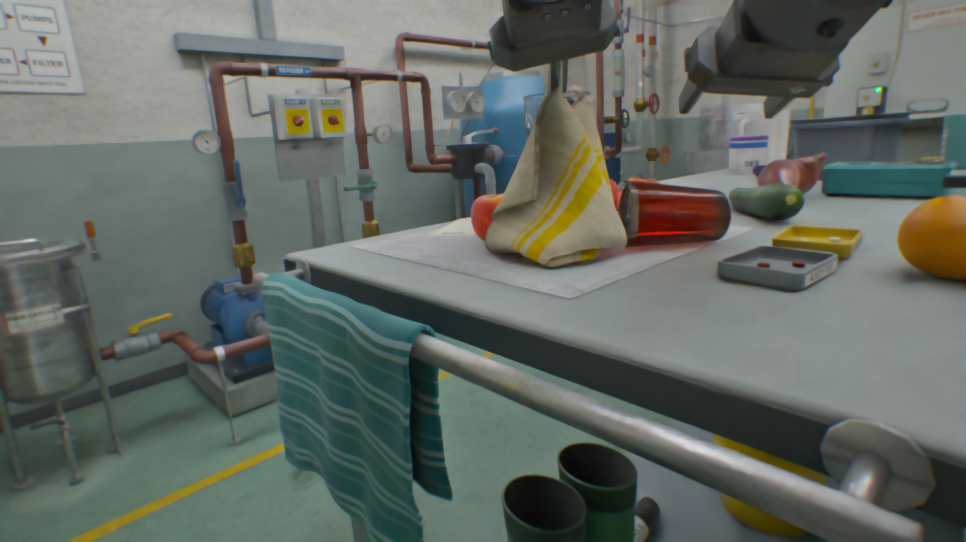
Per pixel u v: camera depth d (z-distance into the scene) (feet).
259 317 6.703
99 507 5.097
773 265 1.545
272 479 5.351
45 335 5.368
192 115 7.738
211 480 5.392
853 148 3.511
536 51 1.551
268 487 5.226
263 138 8.504
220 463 5.685
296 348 1.788
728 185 3.843
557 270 1.667
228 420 6.600
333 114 6.835
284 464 5.596
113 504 5.126
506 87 9.559
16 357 5.276
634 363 1.021
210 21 7.753
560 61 1.650
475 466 5.369
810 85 1.404
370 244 2.315
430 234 2.464
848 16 1.102
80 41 6.743
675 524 3.625
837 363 0.927
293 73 6.850
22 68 6.387
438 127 11.004
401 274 1.756
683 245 1.918
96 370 5.860
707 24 11.745
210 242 8.128
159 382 7.843
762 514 3.461
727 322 1.152
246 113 8.270
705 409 0.922
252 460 5.700
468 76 11.413
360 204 9.919
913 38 9.245
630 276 1.565
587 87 14.383
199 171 7.896
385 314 1.384
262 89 8.397
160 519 4.864
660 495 3.922
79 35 6.730
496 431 5.993
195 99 7.740
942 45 8.999
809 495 0.651
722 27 1.394
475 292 1.497
